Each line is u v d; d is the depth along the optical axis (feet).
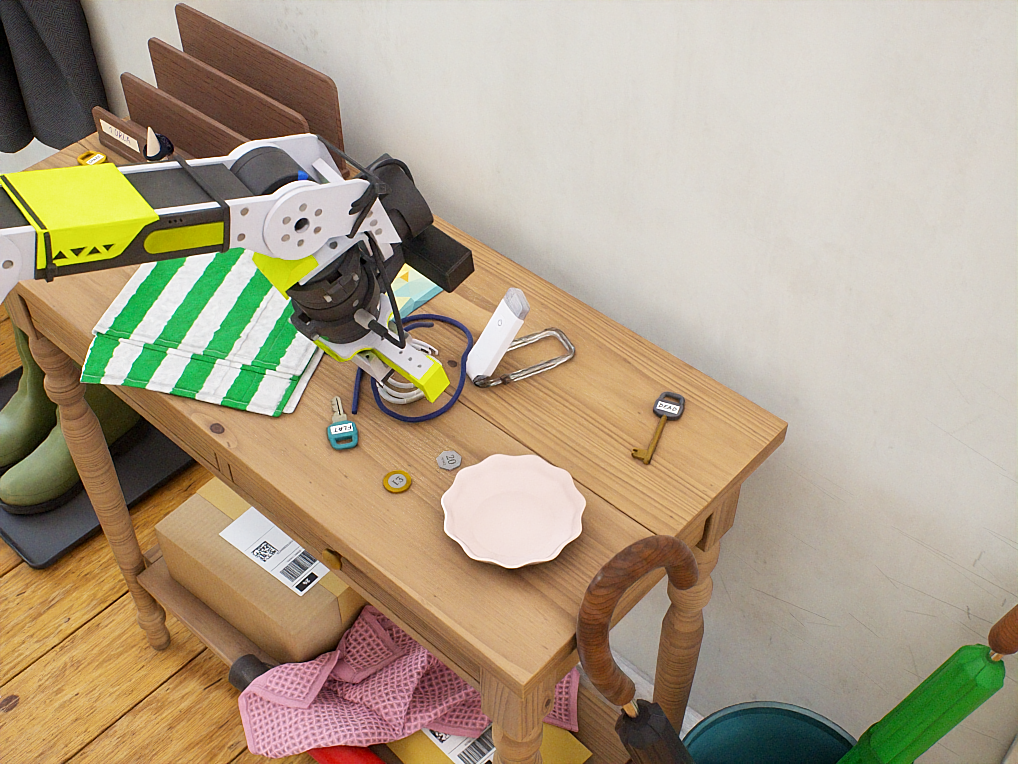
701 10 3.046
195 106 4.398
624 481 3.356
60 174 2.545
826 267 3.224
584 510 3.289
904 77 2.759
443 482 3.356
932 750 4.046
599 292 3.936
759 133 3.133
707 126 3.240
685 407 3.542
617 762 4.911
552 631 3.032
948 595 3.587
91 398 6.506
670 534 3.233
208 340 3.702
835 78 2.886
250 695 4.945
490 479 3.311
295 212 2.717
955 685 3.436
